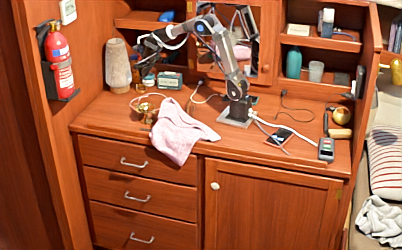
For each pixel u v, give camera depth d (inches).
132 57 85.05
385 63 73.74
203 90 83.95
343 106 76.84
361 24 79.34
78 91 69.30
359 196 69.05
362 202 67.63
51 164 71.52
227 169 68.29
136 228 81.95
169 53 94.21
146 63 79.02
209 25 68.43
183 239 79.06
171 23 81.85
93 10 77.96
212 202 72.56
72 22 72.31
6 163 76.83
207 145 67.70
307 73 83.83
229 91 71.40
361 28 79.69
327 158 63.13
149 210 78.39
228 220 73.55
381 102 85.80
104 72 85.34
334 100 77.74
